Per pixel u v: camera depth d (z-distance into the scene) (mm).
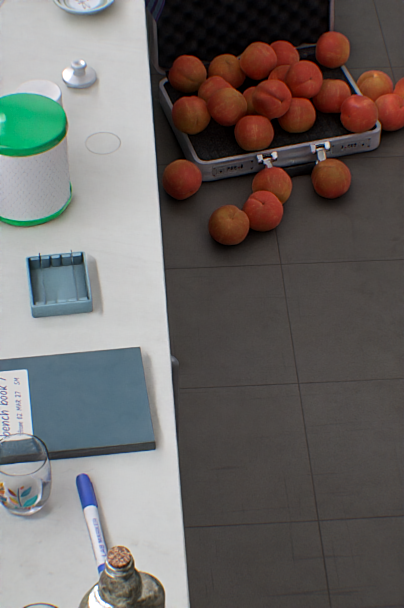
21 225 2071
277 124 3581
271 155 3507
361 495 2915
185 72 3597
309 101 3527
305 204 3472
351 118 3514
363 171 3551
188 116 3493
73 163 2168
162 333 1947
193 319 3226
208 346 3174
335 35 3682
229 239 3335
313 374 3124
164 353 1923
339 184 3440
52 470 1796
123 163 2169
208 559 2813
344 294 3279
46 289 1992
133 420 1831
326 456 2979
